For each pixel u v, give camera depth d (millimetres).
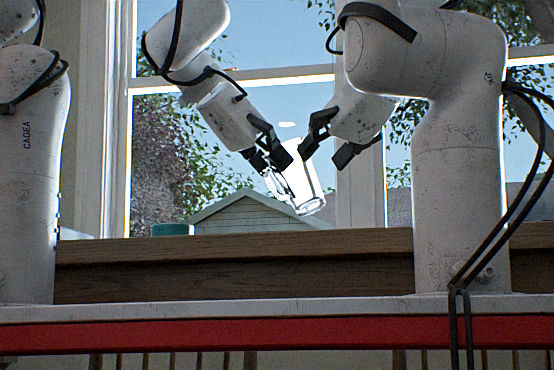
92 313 803
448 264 842
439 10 904
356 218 2599
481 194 860
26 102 979
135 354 2605
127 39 2919
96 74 2797
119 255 1103
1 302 928
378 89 893
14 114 967
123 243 1105
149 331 790
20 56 984
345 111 1346
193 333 782
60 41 2860
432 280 858
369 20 869
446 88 901
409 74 880
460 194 859
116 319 798
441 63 883
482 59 891
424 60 877
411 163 910
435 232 862
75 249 1117
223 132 1429
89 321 806
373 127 1393
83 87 2790
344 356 2478
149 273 1133
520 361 2382
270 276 1099
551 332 723
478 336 733
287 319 768
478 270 775
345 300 759
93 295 1143
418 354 2438
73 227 2725
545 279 1032
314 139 1375
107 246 1109
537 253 1039
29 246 958
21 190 964
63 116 1021
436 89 902
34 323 822
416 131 907
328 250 1050
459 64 888
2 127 971
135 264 1129
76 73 2827
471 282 838
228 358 1993
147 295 1128
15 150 969
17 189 962
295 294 1088
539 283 1032
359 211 2602
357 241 1045
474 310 737
